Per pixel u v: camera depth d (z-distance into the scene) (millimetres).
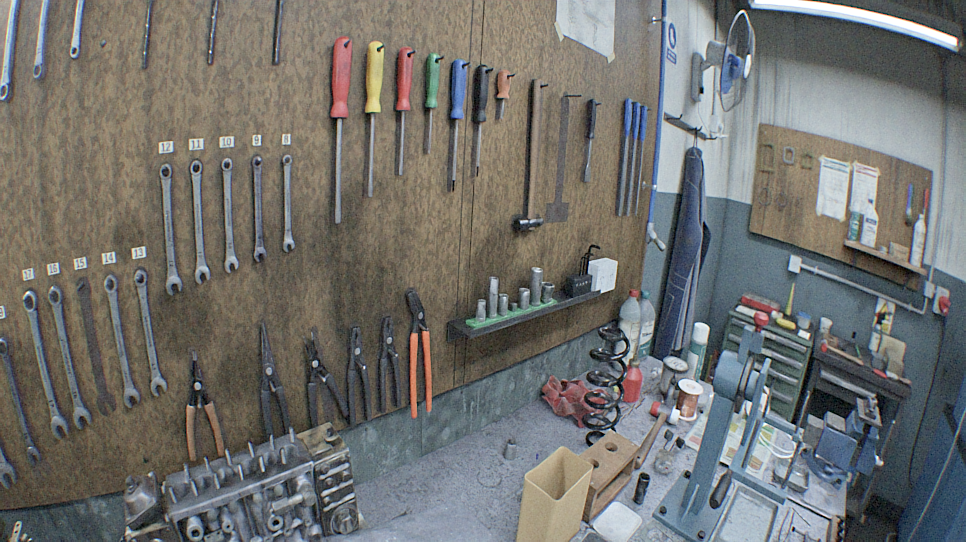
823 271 1892
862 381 1416
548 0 896
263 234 590
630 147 1283
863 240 1565
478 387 1038
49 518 342
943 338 1054
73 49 301
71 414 380
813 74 1766
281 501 520
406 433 905
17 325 295
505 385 1112
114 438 443
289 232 608
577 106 1049
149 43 391
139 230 444
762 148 2105
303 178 618
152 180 445
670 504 805
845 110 1629
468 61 786
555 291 1147
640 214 1424
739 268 2389
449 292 884
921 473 1148
